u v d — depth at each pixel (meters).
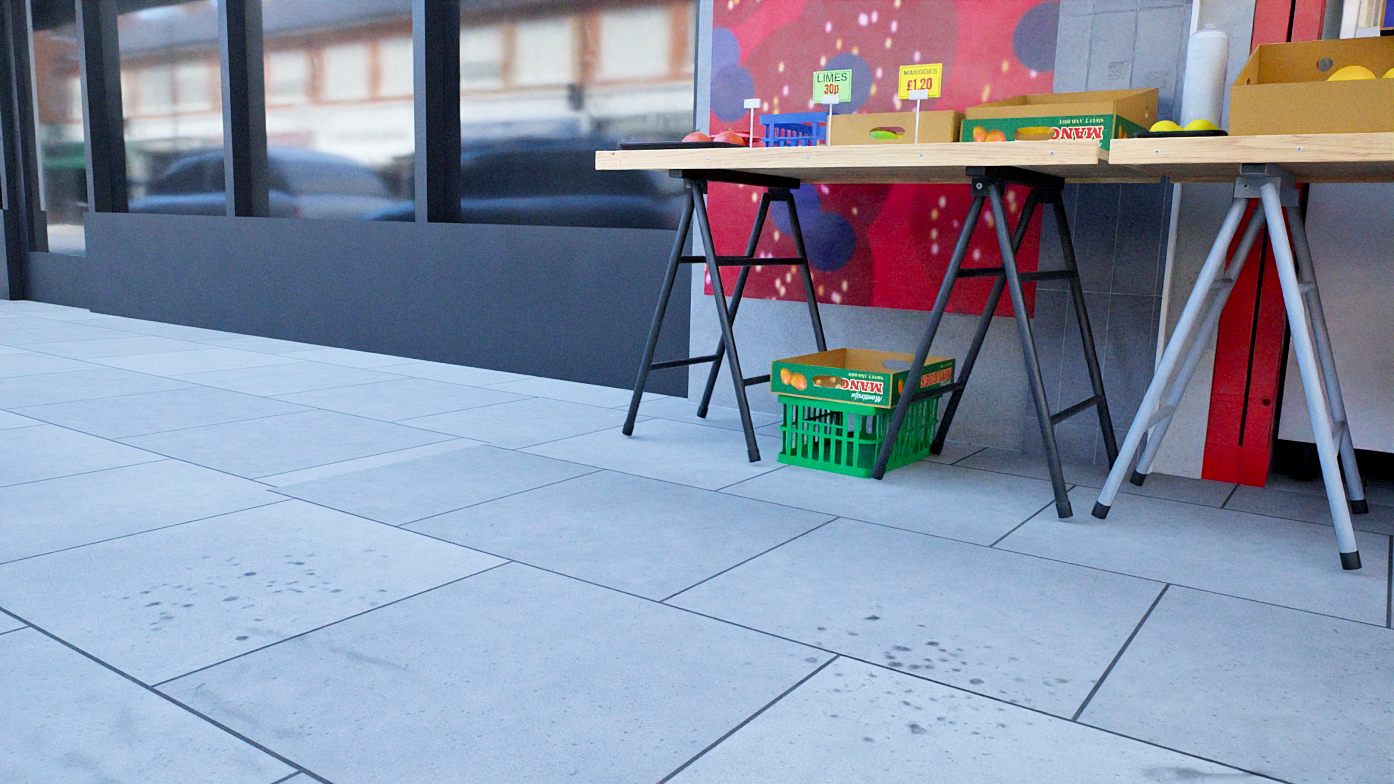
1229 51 2.280
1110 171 2.162
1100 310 2.482
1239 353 2.347
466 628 1.388
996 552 1.799
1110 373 2.486
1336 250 2.309
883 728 1.142
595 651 1.326
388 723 1.119
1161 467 2.463
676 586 1.577
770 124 2.510
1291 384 2.390
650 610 1.475
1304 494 2.296
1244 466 2.365
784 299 3.037
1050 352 2.562
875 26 2.776
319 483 2.127
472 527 1.851
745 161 2.236
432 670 1.255
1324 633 1.466
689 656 1.320
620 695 1.203
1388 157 1.579
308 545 1.721
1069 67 2.458
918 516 2.016
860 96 2.824
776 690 1.229
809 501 2.104
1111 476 1.983
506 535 1.810
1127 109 2.053
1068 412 2.114
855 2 2.801
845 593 1.570
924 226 2.762
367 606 1.457
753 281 3.092
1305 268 2.098
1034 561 1.755
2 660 1.246
